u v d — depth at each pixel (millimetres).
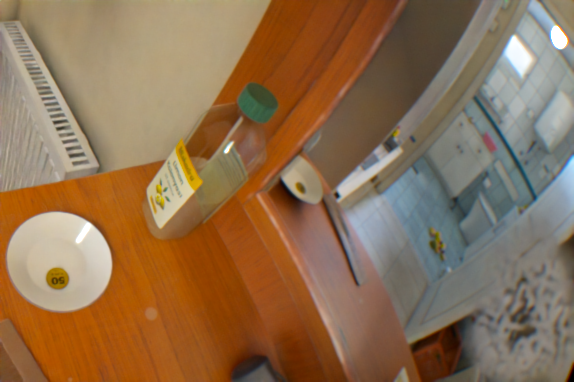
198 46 398
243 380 233
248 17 309
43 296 309
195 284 336
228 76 359
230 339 292
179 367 275
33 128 798
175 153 321
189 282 337
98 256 338
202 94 408
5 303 315
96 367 277
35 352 286
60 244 354
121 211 394
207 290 331
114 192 411
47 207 391
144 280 338
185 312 314
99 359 283
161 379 268
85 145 690
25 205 390
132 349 289
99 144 716
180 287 333
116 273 343
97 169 667
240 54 334
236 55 340
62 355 285
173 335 298
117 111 627
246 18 312
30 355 281
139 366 278
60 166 670
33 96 772
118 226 381
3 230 368
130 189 416
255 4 295
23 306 315
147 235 375
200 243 370
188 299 324
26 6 1009
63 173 660
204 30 381
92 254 342
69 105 834
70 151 676
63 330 301
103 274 322
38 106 752
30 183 867
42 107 751
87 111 747
